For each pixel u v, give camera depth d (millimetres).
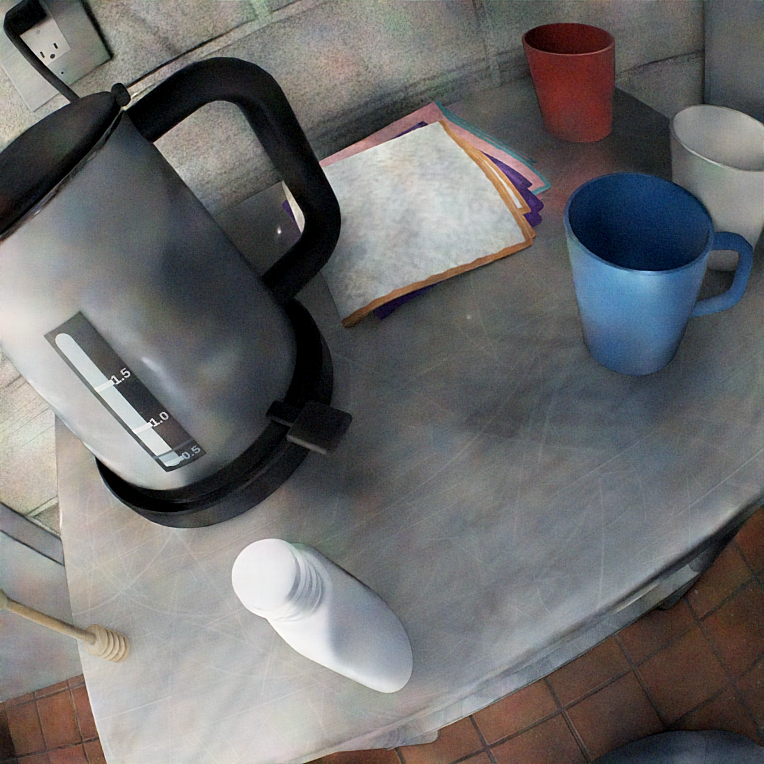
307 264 341
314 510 324
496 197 391
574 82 382
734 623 896
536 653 253
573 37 406
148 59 388
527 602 264
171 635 303
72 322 221
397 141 447
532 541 280
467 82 525
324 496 327
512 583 271
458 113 508
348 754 979
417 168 421
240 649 289
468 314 369
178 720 272
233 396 296
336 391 365
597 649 968
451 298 380
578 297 293
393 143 447
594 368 323
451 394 341
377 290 380
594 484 286
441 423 332
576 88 387
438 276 383
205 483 318
